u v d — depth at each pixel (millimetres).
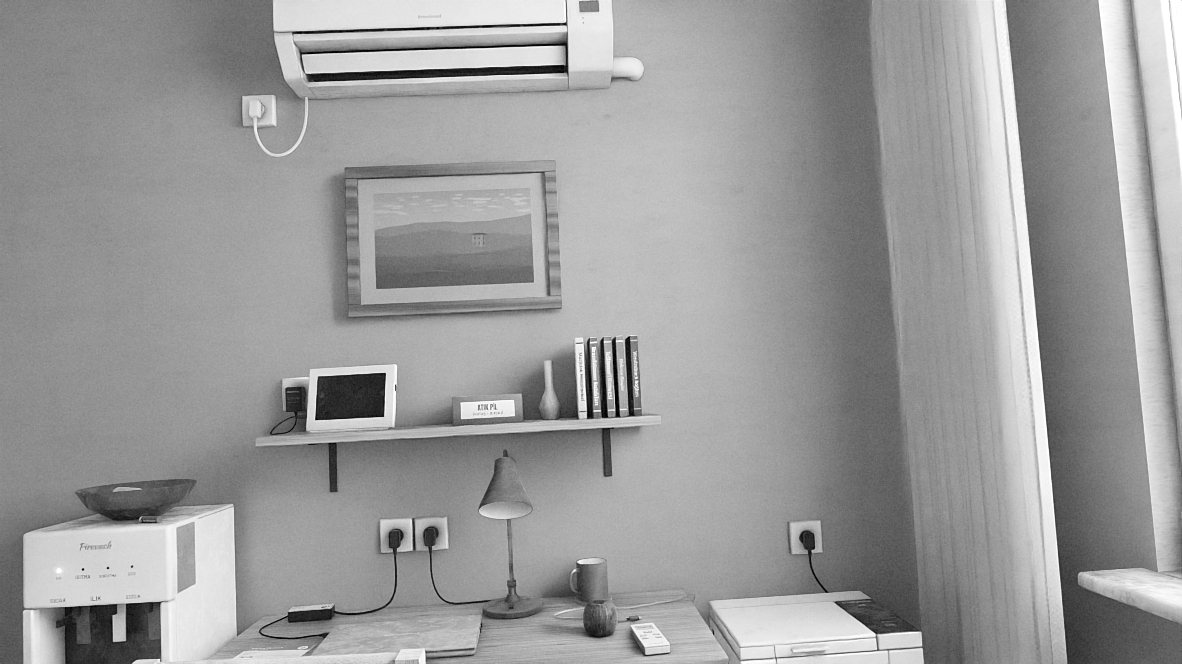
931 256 1838
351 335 2038
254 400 2015
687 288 2087
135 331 2015
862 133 2141
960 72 1673
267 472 2003
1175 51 1451
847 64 2154
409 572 2000
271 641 1732
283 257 2046
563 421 1837
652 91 2123
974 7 1626
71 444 1986
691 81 2130
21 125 2042
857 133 2140
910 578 2055
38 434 1985
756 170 2119
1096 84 1580
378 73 2014
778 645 1636
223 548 1875
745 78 2138
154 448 1995
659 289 2083
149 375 2008
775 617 1800
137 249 2031
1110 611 1613
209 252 2038
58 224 2027
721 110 2128
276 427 2012
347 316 2042
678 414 2060
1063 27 1671
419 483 2018
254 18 2090
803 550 2030
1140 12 1511
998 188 1554
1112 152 1545
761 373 2078
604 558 2024
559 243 2044
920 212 1905
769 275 2099
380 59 1955
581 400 1885
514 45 2023
